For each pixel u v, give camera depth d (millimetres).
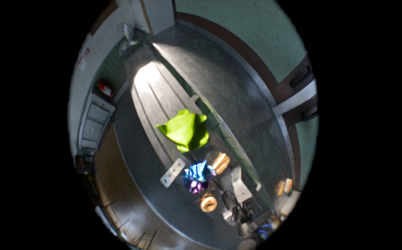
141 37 569
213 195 309
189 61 356
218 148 367
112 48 568
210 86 321
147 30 479
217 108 300
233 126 283
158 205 874
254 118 289
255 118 289
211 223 769
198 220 804
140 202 849
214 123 556
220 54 372
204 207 268
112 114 1254
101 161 948
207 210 263
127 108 1277
